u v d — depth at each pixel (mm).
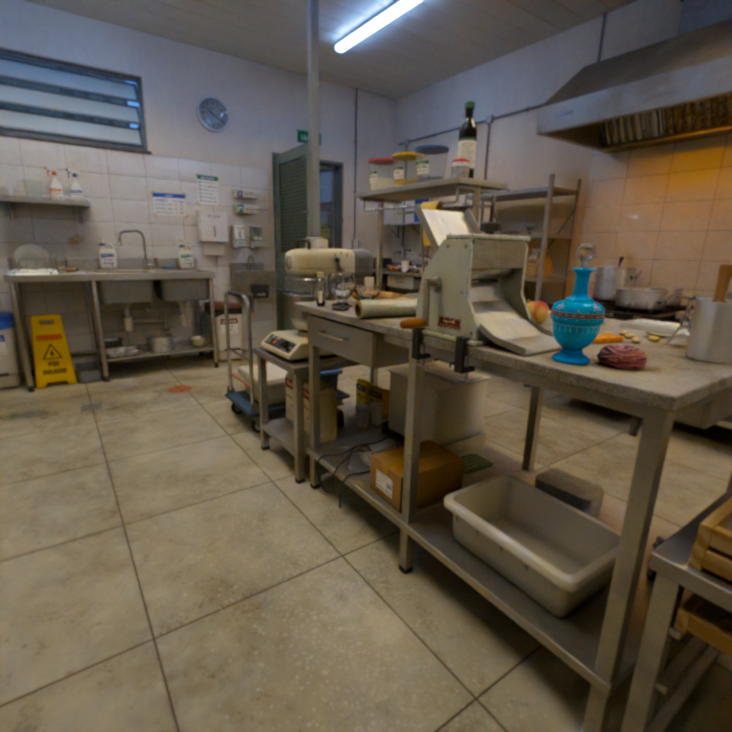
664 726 898
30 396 3311
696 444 2722
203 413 3050
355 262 2234
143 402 3237
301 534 1787
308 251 2093
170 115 4032
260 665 1225
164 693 1143
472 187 1510
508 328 1151
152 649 1266
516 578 1234
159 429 2771
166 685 1166
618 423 3033
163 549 1682
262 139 4546
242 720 1082
